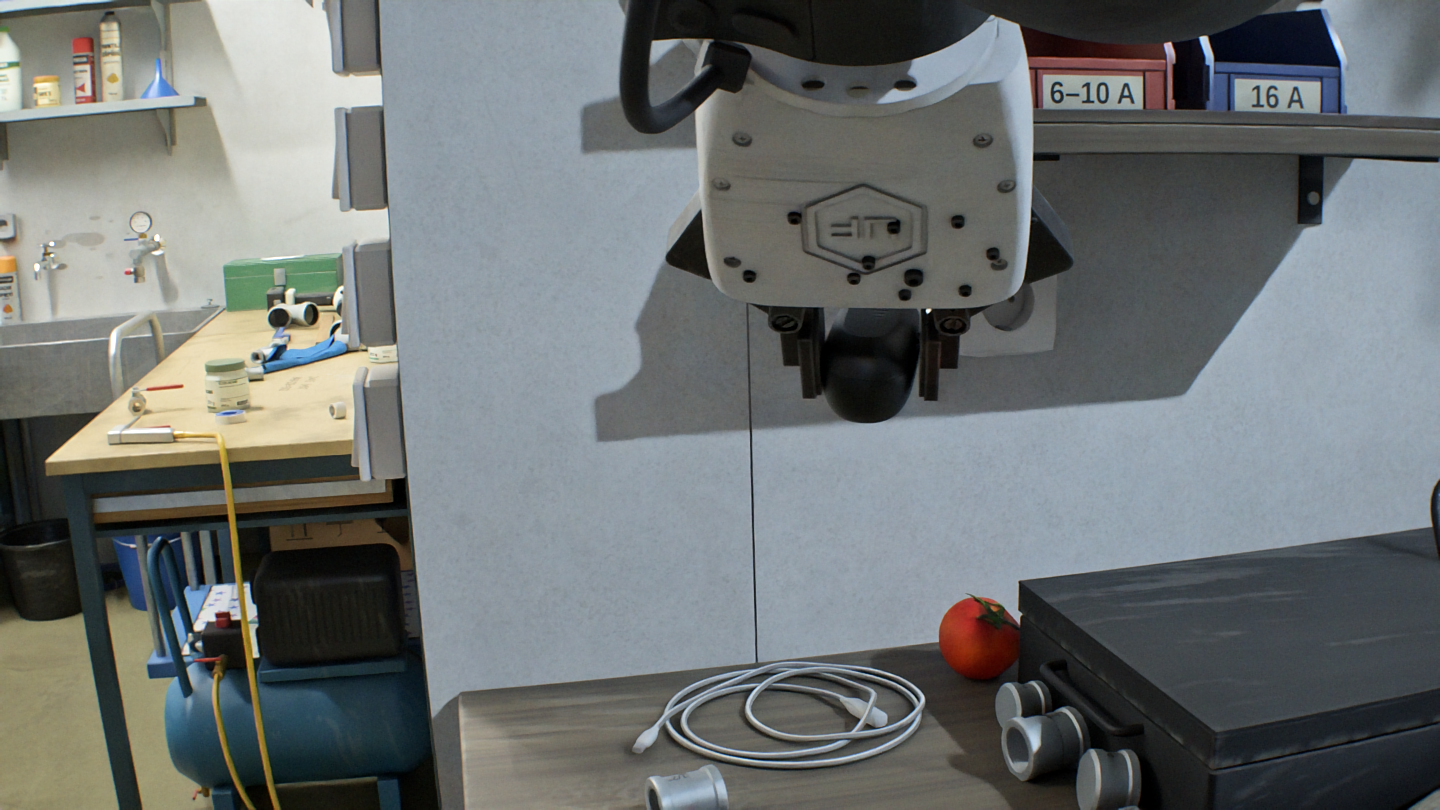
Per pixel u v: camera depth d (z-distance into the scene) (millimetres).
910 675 924
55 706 3013
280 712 2428
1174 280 973
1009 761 778
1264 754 654
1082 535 998
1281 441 1021
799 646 966
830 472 945
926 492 963
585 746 828
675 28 340
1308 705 665
